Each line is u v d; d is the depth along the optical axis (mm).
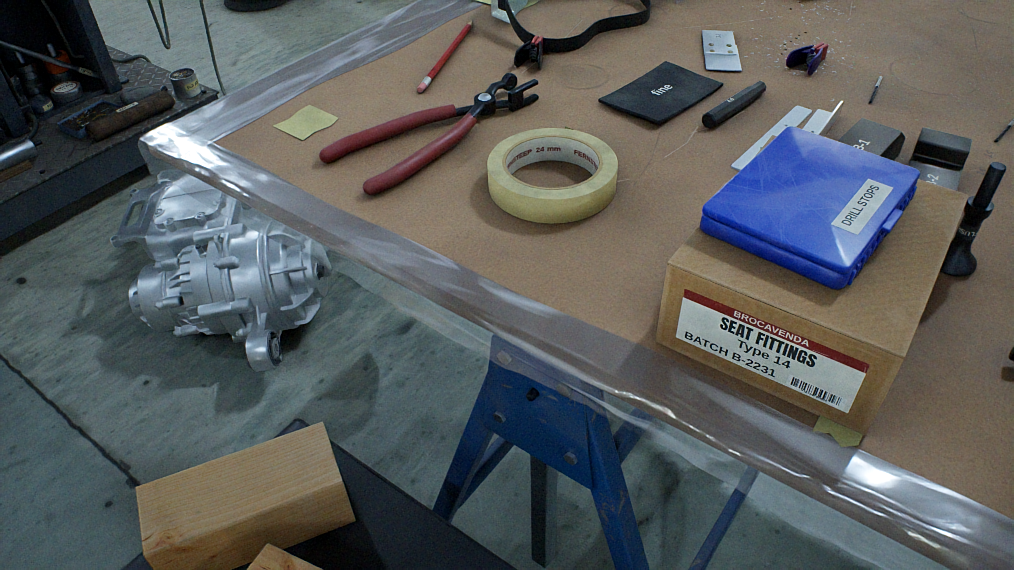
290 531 787
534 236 562
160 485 770
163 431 1421
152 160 2160
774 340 416
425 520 833
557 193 562
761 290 412
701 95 710
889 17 853
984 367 453
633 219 574
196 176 665
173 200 1563
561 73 762
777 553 1203
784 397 438
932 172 585
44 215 1852
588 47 806
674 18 860
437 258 545
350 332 1609
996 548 364
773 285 414
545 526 919
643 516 1261
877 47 793
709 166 627
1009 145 642
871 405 402
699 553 1024
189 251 1488
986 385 442
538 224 573
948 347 466
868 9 871
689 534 1234
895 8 872
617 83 742
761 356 428
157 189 1632
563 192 562
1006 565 357
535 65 777
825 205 438
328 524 810
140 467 1360
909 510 382
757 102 707
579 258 541
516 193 564
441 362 1537
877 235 426
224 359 1559
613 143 658
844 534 1223
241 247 1446
